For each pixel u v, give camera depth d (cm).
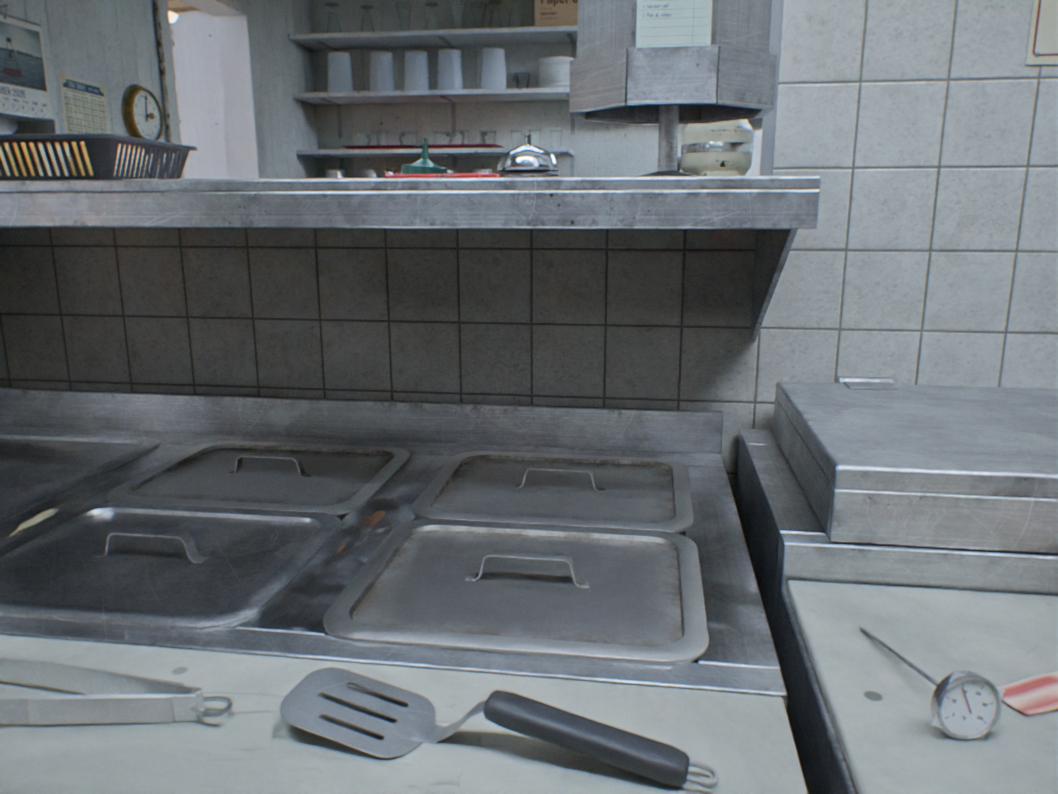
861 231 110.8
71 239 127.4
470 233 118.4
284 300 124.7
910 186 108.7
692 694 59.7
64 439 124.9
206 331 127.6
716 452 118.4
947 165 107.5
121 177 100.5
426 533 89.2
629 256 115.9
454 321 121.6
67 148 105.6
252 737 54.9
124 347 130.2
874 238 110.7
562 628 69.0
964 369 112.9
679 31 80.5
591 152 420.8
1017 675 62.1
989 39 103.5
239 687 60.7
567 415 120.3
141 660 64.3
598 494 101.2
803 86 107.8
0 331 132.7
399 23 420.0
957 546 76.0
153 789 50.0
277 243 122.8
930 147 107.3
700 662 64.0
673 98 81.4
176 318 127.9
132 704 55.9
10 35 227.6
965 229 108.9
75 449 120.4
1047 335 110.4
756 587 76.6
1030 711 57.3
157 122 294.3
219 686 60.8
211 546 85.8
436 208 82.0
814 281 113.1
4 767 52.0
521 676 62.1
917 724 56.2
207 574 79.2
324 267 122.6
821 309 113.8
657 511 95.6
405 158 434.9
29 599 74.2
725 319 115.9
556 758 52.8
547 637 67.6
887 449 81.2
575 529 89.0
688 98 81.2
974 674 54.3
